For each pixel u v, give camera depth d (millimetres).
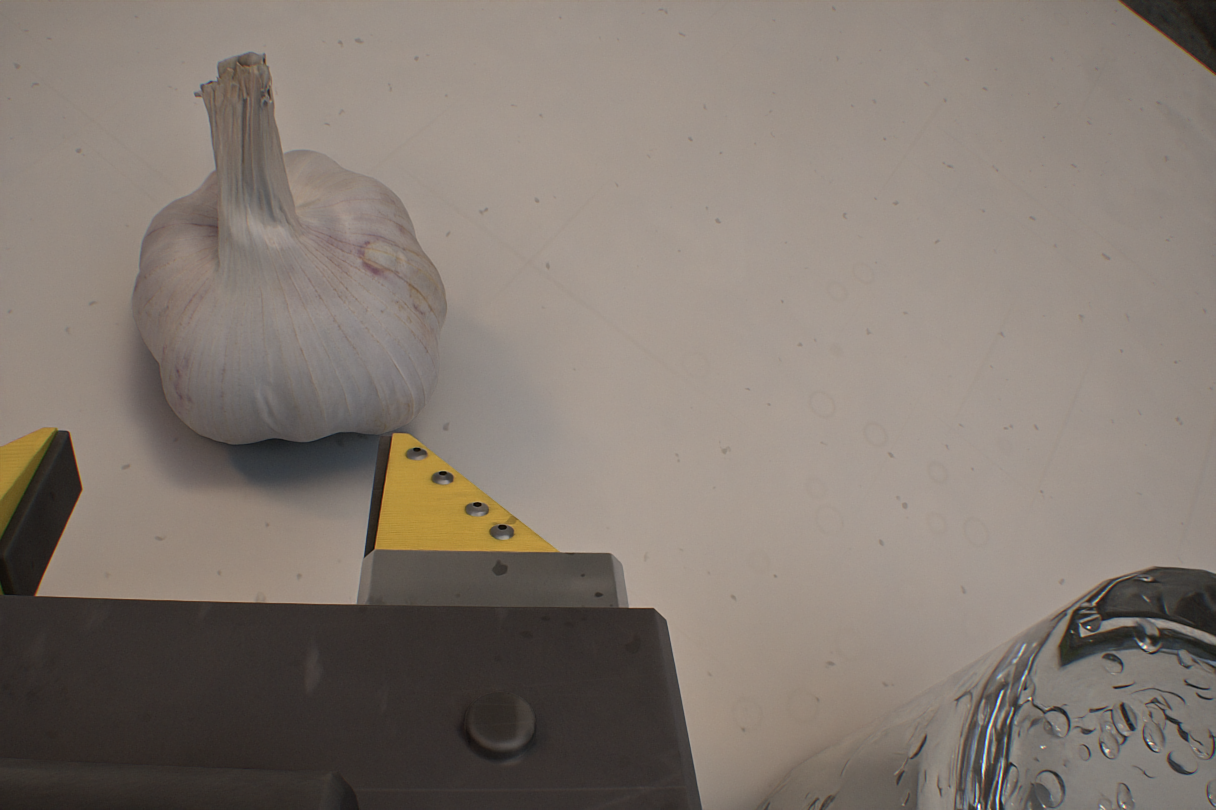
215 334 169
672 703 89
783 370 238
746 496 220
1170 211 301
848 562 218
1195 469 253
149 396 203
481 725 83
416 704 87
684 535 213
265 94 151
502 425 216
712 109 274
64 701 83
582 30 279
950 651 213
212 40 251
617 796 81
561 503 211
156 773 65
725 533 215
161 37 248
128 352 206
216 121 154
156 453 198
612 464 217
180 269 172
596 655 93
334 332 174
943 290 261
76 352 204
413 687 88
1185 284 287
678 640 202
